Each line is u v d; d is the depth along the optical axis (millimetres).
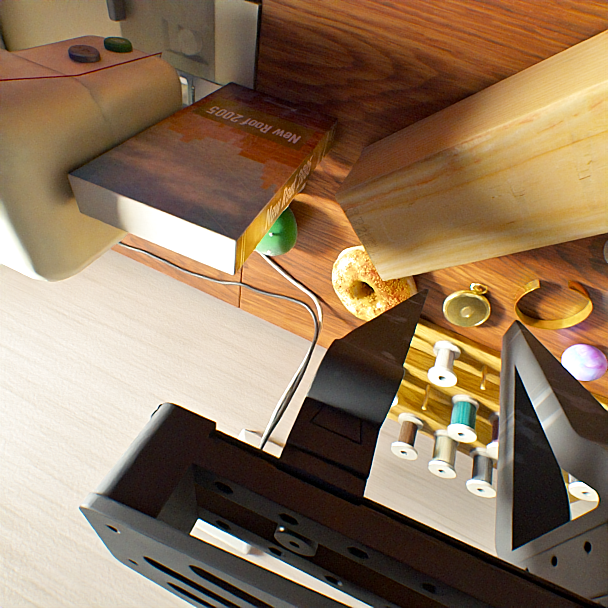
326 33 281
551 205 215
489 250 249
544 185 210
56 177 206
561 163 199
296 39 292
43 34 378
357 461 79
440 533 75
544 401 109
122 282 586
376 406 85
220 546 384
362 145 326
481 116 225
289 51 299
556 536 90
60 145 200
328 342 535
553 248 320
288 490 74
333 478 77
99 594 343
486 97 246
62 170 207
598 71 184
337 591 377
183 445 78
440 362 411
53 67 220
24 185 193
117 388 473
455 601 70
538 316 370
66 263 240
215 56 324
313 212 395
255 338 561
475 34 247
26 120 185
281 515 76
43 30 375
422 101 286
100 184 202
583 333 363
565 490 113
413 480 464
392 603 83
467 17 243
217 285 550
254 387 508
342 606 53
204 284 561
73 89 207
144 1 316
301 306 505
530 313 372
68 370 477
